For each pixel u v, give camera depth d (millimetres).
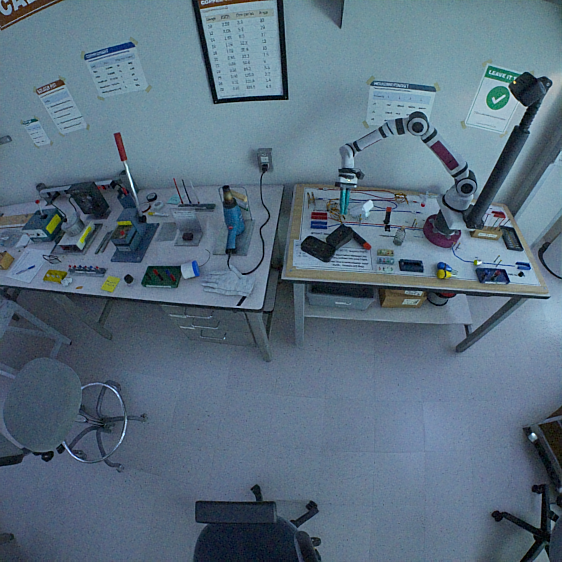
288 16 754
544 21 570
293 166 1324
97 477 1337
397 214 1214
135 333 1895
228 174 1405
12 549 1033
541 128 885
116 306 2039
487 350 1630
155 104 1079
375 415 1493
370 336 1775
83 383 1688
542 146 949
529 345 1604
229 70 941
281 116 1104
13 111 1054
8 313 1316
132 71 940
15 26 713
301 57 879
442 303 1608
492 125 946
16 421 917
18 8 655
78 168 1403
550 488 1085
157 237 1270
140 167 1393
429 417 1447
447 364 1614
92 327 1680
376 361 1677
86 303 2076
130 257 1196
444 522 1109
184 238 1222
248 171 1378
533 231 1275
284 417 1532
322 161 1278
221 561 716
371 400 1545
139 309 2009
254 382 1661
